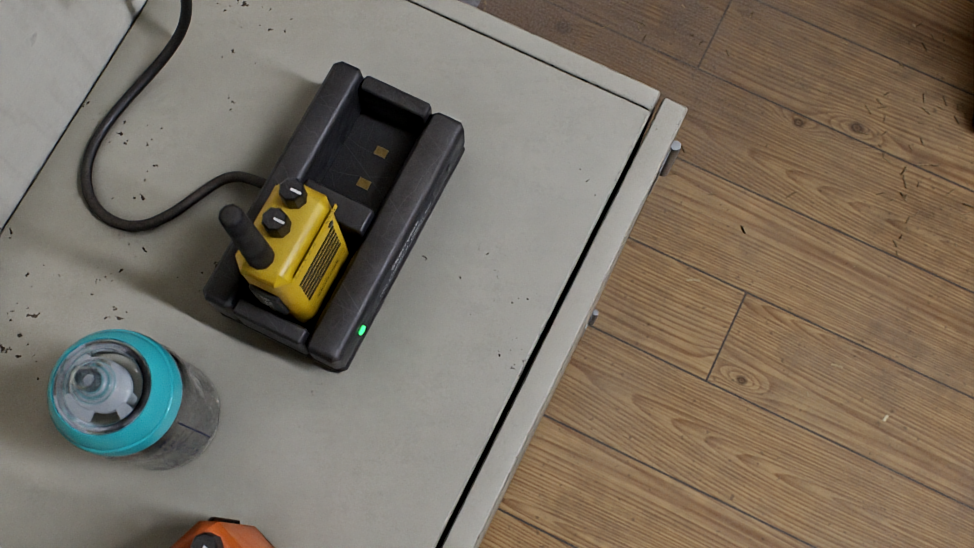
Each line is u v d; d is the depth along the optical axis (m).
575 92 0.728
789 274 1.529
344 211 0.655
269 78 0.728
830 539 1.445
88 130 0.718
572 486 1.458
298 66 0.730
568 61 0.733
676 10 1.621
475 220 0.706
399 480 0.668
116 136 0.717
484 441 0.674
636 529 1.446
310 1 0.741
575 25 1.614
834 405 1.486
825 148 1.572
